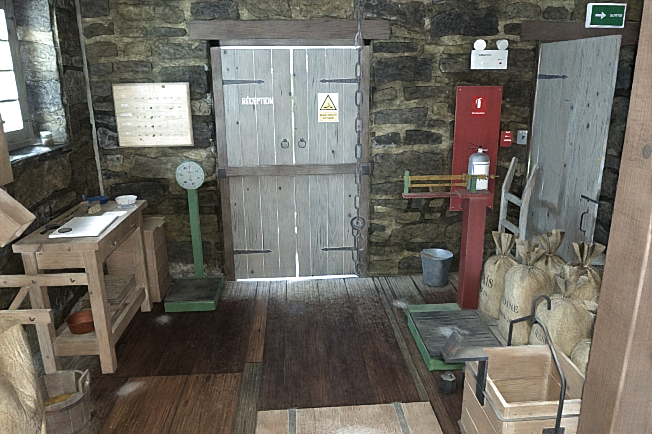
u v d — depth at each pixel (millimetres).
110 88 3981
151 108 3975
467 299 3719
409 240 4560
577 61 3605
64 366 3193
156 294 4082
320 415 2721
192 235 4242
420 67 4121
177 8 3849
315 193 4354
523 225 3879
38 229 3076
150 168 4179
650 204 1218
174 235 4362
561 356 2380
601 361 1436
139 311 3949
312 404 2818
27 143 3502
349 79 4099
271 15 3921
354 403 2824
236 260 4474
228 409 2780
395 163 4329
